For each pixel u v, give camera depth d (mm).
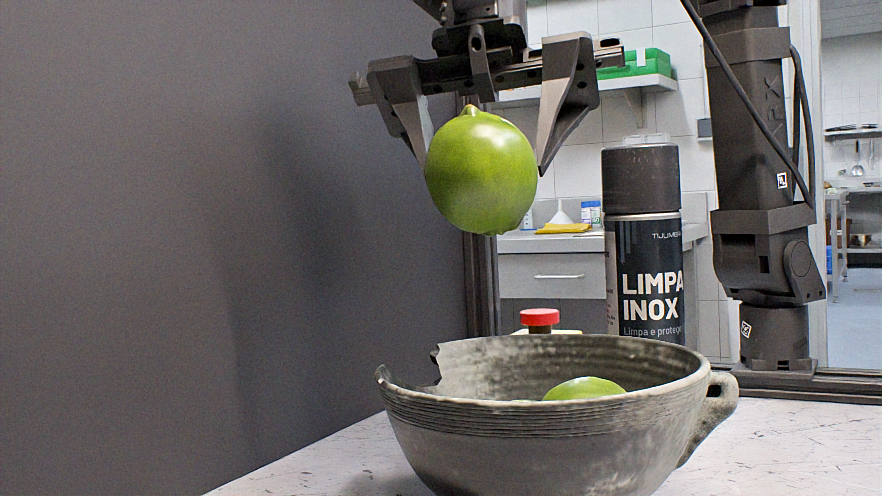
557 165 2908
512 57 533
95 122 519
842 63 9534
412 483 594
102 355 521
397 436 486
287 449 676
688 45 2664
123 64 538
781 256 740
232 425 621
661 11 2696
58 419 493
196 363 590
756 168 734
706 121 2610
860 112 9488
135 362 543
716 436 665
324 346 722
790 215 740
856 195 9577
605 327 2874
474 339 600
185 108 585
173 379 571
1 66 465
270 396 659
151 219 557
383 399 485
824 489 540
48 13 491
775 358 764
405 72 503
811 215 755
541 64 513
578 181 2877
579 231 2508
